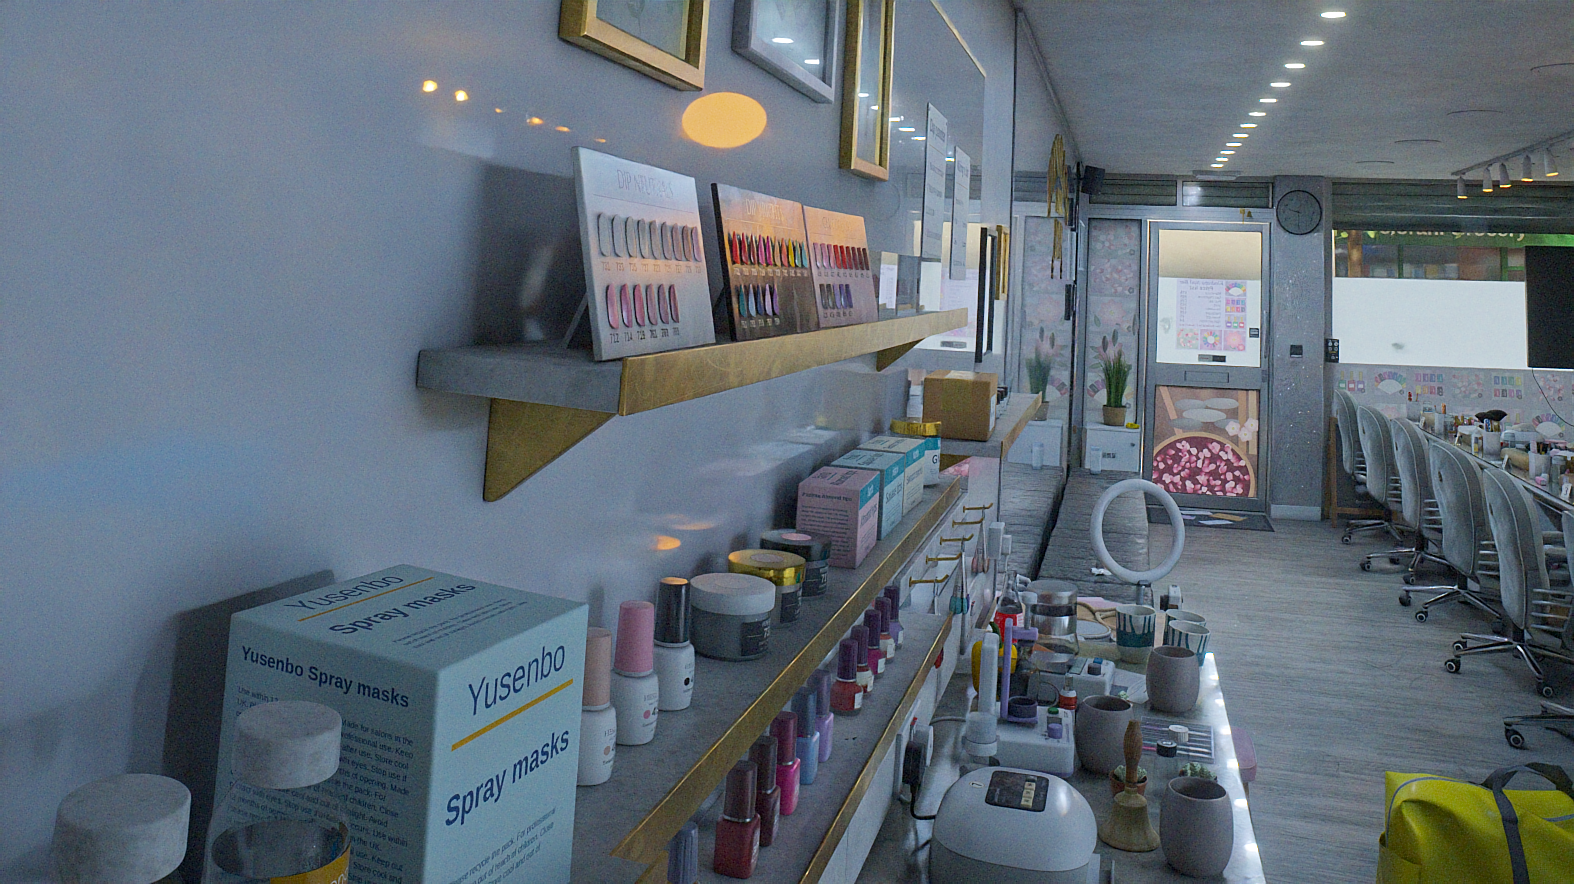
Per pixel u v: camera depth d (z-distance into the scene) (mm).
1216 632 5341
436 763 355
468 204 606
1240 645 5140
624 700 647
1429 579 6356
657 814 552
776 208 929
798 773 957
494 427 619
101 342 377
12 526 339
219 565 424
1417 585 6223
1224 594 6031
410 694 361
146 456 393
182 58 417
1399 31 3665
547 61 691
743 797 843
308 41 486
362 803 359
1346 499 7819
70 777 354
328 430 491
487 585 462
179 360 411
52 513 354
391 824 353
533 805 405
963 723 1908
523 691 403
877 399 1590
